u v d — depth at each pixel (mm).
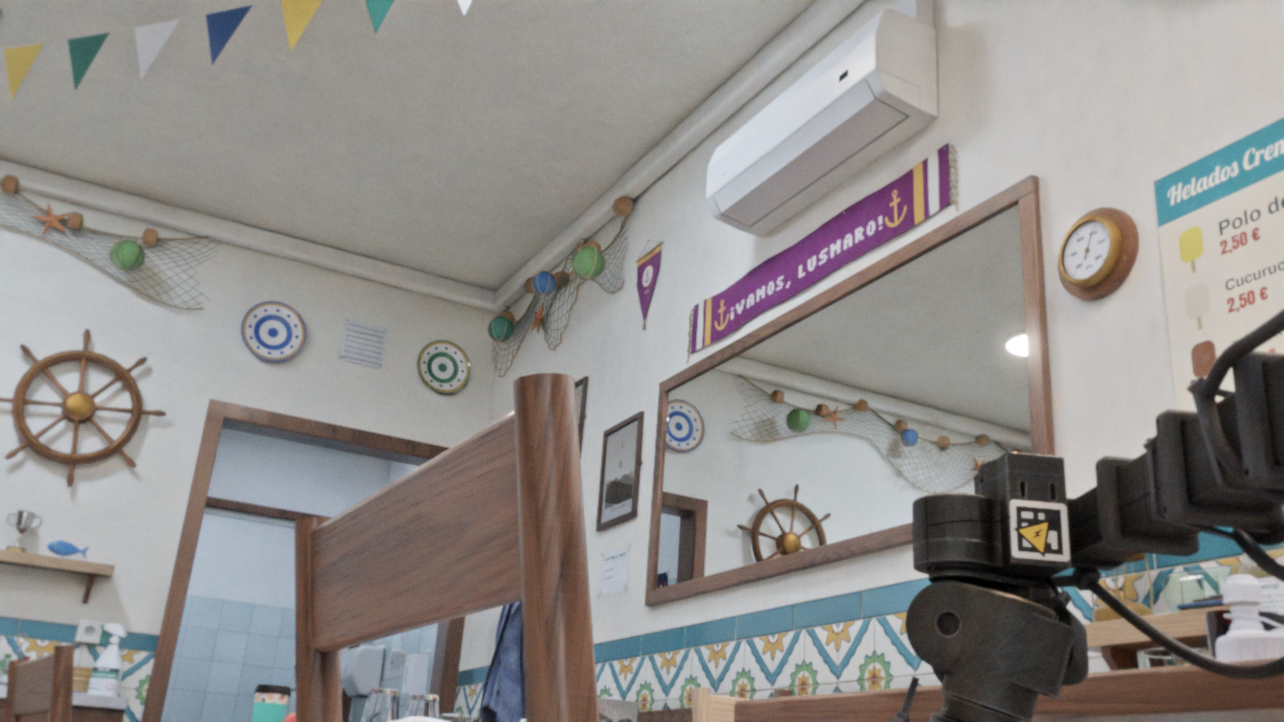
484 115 4293
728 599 3354
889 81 2942
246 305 5207
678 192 4289
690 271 4053
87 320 4874
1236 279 2095
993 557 616
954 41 3010
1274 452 457
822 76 3156
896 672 2658
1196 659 577
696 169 4198
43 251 4871
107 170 4872
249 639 7969
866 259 3135
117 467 4764
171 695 7646
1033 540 609
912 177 3017
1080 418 2349
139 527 4738
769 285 3540
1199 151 2240
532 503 474
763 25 3703
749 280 3653
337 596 708
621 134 4351
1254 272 2066
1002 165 2735
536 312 5233
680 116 4214
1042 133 2639
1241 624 758
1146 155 2354
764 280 3573
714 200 3580
